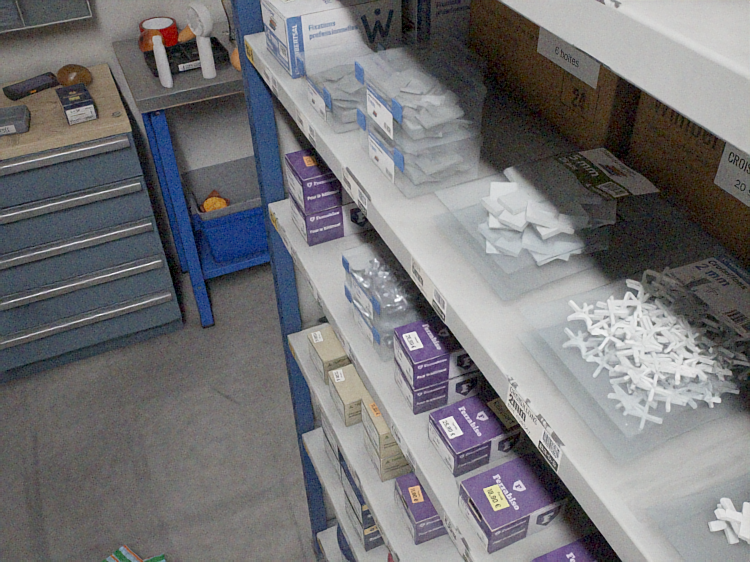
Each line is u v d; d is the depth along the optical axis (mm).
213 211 2379
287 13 863
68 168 2015
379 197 705
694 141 629
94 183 2072
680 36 291
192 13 1938
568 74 740
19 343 2256
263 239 2548
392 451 1098
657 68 306
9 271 2128
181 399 2348
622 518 441
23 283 2169
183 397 2354
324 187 1049
